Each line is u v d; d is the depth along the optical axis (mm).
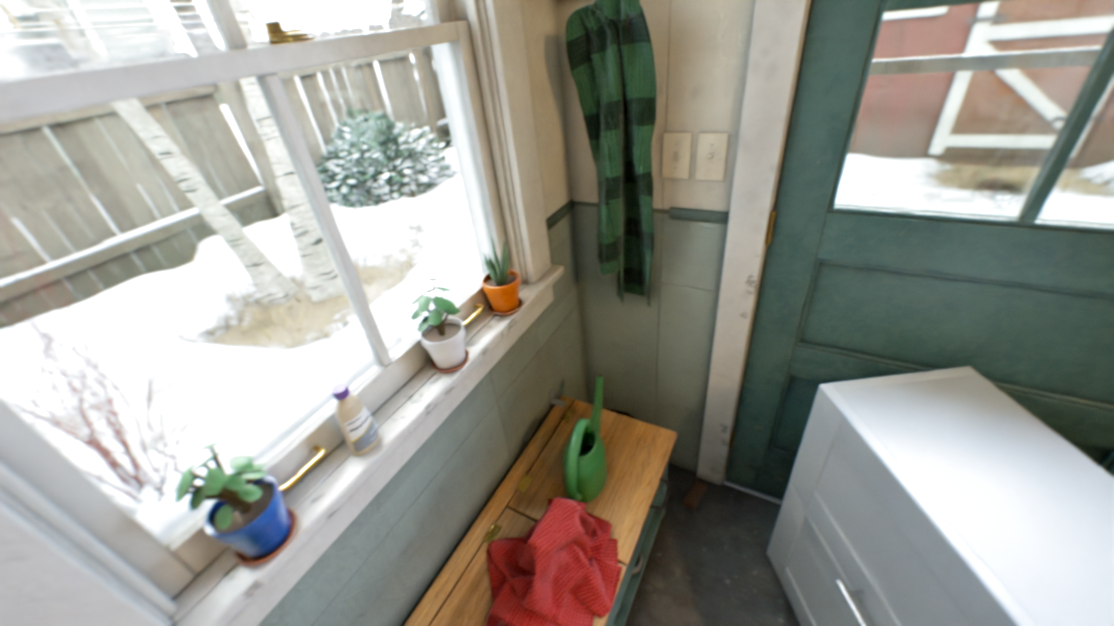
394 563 942
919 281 1020
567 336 1508
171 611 584
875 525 909
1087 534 710
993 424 895
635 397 1668
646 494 1177
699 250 1227
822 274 1118
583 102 1074
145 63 478
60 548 457
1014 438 864
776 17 867
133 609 517
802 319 1192
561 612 943
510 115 966
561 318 1439
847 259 1055
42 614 448
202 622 575
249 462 585
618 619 1309
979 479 804
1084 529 717
